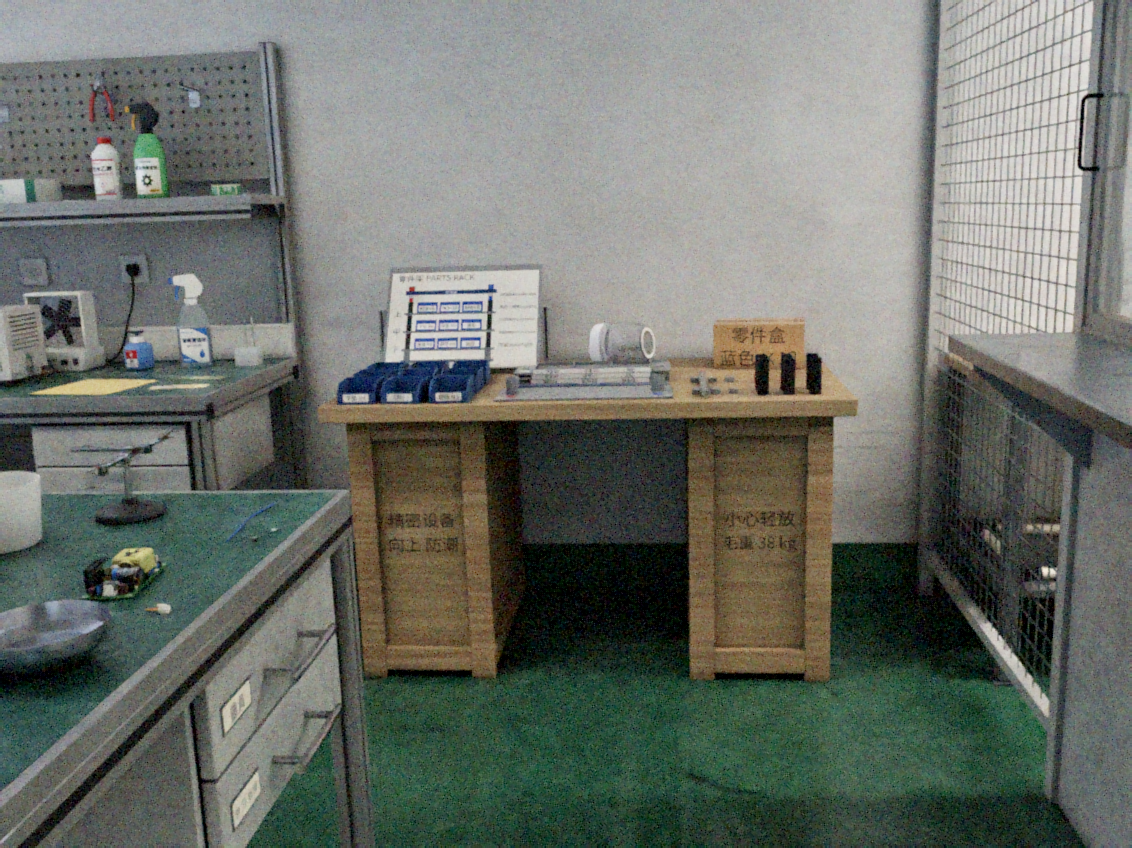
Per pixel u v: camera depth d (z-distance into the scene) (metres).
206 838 1.101
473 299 3.049
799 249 3.087
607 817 2.113
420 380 2.657
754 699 2.589
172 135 3.136
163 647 0.958
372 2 3.056
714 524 2.635
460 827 2.096
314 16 3.079
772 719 2.487
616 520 3.303
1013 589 2.579
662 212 3.101
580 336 3.197
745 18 2.973
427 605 2.749
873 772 2.246
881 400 3.154
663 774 2.265
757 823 2.076
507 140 3.100
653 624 3.068
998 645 2.485
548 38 3.032
